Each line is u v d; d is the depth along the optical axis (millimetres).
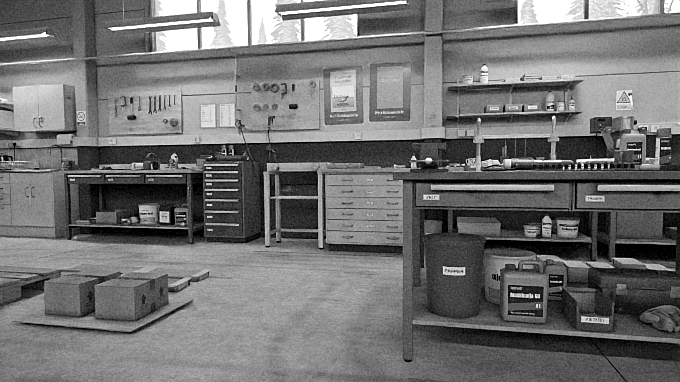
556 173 1822
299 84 5578
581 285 2758
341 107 5505
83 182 5639
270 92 5672
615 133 4551
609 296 2099
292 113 5618
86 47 6110
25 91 6187
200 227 5522
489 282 2284
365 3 4749
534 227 4388
